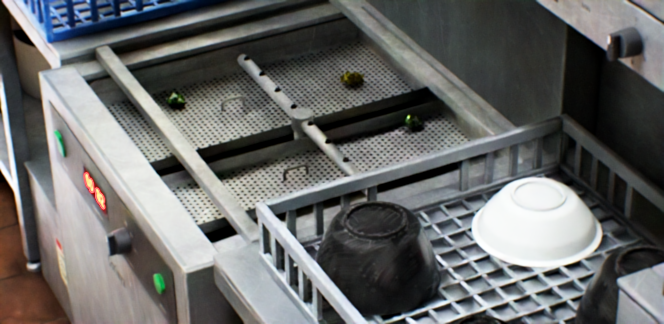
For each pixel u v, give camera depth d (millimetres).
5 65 3382
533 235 2181
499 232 2203
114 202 2494
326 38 2910
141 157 2502
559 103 2414
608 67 2387
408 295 2100
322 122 2680
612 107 2405
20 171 3523
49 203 3374
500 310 2119
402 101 2736
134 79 2672
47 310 3546
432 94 2752
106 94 2757
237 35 2839
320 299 2062
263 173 2564
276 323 2107
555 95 2418
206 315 2297
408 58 2711
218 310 2302
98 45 2778
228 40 2828
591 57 2394
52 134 2771
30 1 2826
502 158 2474
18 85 3419
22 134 3481
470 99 2639
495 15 2521
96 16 2803
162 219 2355
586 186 2333
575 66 2388
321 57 2886
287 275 2137
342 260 2095
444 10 2673
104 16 2858
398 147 2620
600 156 2276
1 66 3379
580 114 2440
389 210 2147
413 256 2097
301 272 2084
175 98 2740
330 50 2908
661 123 2299
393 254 2081
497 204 2226
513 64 2510
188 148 2483
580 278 2159
